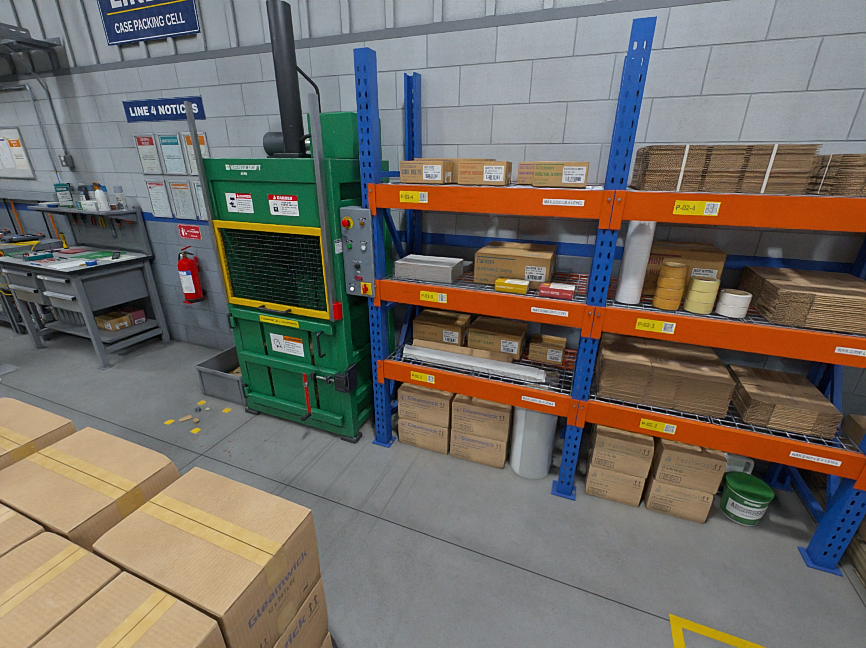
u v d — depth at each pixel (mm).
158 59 2921
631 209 1582
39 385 3203
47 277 3254
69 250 3783
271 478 2279
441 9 2138
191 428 2702
